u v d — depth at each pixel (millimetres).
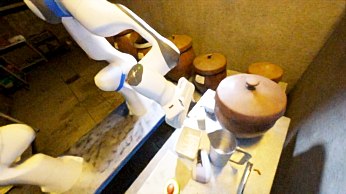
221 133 454
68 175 595
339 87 440
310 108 585
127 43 1686
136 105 780
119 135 760
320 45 869
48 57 4138
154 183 533
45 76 3300
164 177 541
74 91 2393
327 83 540
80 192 582
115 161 650
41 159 510
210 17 1232
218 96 478
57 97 2378
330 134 370
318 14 785
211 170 523
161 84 347
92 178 615
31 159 494
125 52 1769
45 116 2030
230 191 463
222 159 421
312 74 792
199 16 1299
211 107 746
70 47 4559
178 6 1379
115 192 1044
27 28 3878
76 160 695
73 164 635
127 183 1071
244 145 562
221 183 486
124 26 366
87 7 328
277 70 904
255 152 533
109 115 903
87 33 494
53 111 2080
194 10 1291
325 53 744
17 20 3685
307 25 846
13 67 3703
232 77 520
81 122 1739
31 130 480
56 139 1618
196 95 1266
